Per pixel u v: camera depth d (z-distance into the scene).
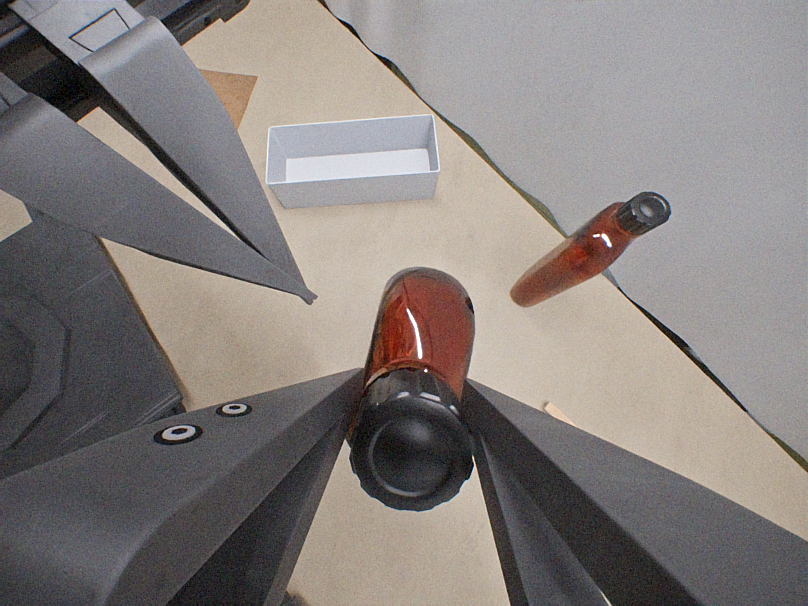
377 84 0.546
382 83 0.546
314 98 0.544
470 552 0.363
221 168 0.077
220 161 0.077
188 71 0.069
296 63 0.566
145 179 0.069
